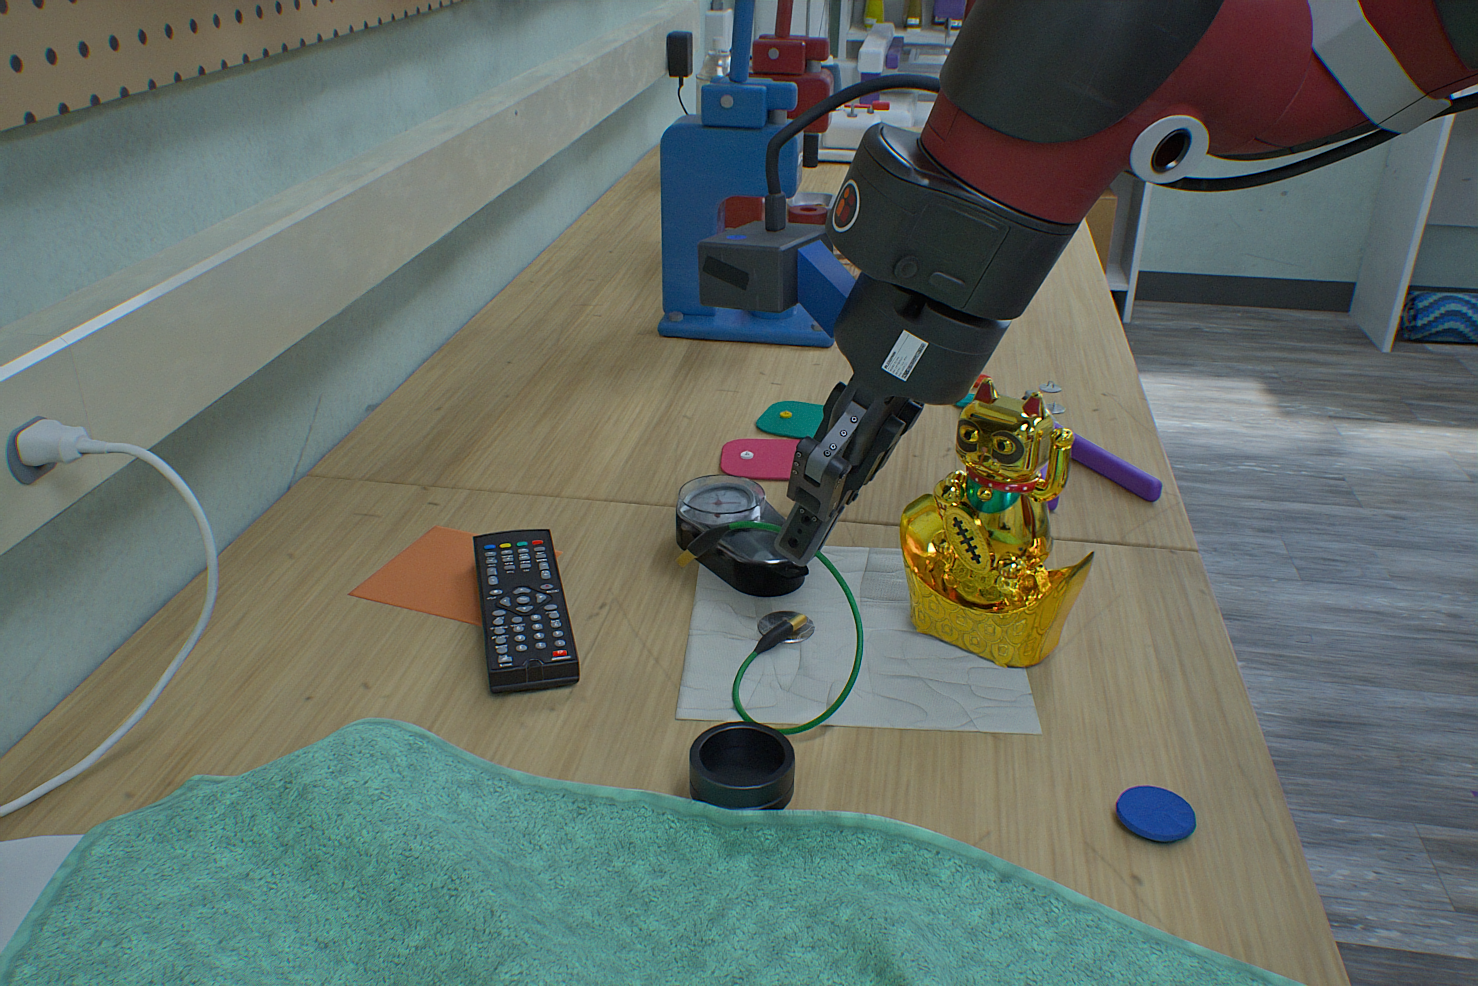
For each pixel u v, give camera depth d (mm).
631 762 656
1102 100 504
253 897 542
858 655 661
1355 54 550
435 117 1156
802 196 1698
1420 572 2574
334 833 553
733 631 767
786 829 578
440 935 519
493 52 1290
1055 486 699
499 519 892
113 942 507
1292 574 2557
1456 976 1644
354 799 558
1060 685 724
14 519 602
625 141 1863
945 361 584
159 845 557
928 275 558
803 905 563
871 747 671
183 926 515
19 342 620
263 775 576
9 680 663
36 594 678
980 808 629
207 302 746
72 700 697
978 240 547
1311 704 2164
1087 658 749
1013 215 539
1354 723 2119
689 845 585
